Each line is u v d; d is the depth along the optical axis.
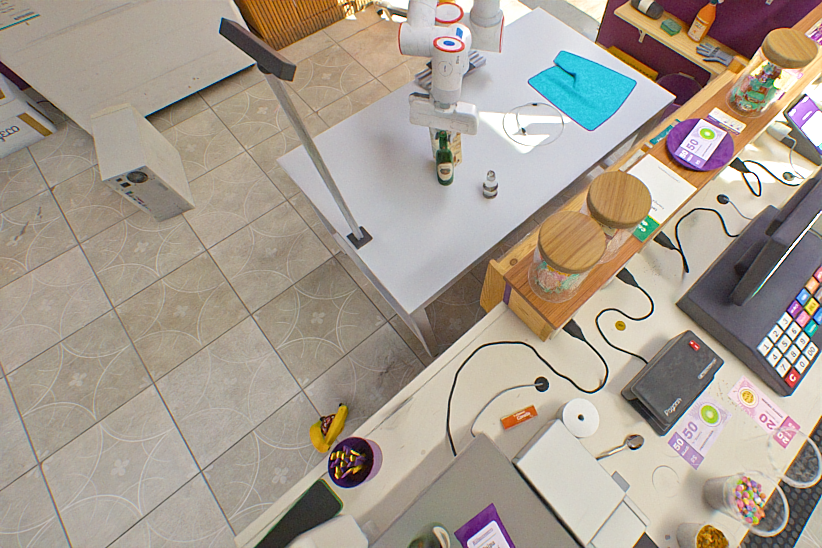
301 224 2.090
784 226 0.700
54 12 1.778
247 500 1.539
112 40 1.977
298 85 2.543
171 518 1.507
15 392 1.693
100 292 1.900
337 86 2.547
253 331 1.831
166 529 1.492
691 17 2.147
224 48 2.345
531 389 0.865
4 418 1.647
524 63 1.636
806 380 0.886
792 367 0.858
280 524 0.738
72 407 1.672
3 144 2.197
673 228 1.055
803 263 0.938
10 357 1.756
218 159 2.267
